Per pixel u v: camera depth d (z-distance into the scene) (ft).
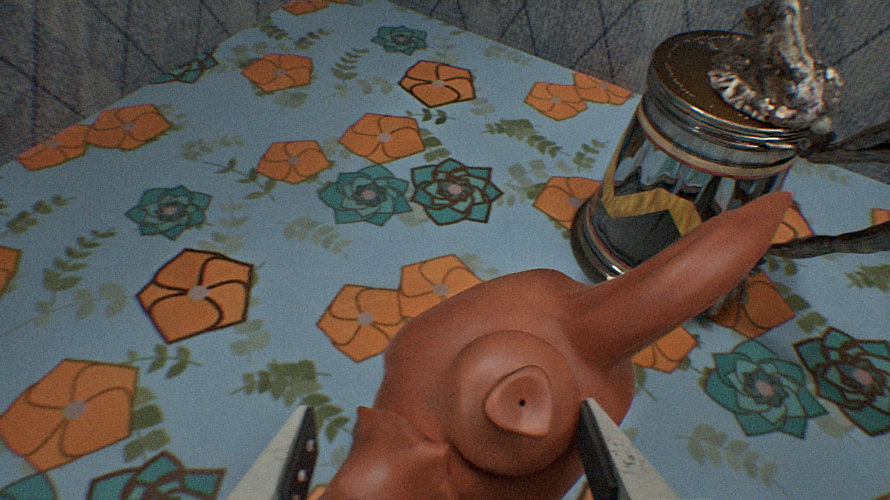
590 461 0.499
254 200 1.425
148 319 1.196
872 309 1.333
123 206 1.385
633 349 0.537
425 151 1.581
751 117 0.982
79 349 1.144
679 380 1.185
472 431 0.511
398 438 0.531
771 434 1.124
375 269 1.314
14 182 1.411
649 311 0.501
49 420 1.052
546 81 1.828
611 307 0.521
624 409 0.589
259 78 1.740
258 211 1.403
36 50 1.396
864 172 1.623
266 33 1.896
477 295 0.596
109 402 1.080
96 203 1.386
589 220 1.327
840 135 1.596
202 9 1.736
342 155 1.549
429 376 0.554
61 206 1.373
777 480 1.068
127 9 1.541
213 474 1.010
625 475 0.438
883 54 1.438
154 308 1.213
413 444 0.525
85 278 1.249
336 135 1.599
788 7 0.935
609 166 1.255
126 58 1.597
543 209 1.469
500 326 0.561
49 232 1.322
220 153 1.523
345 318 1.227
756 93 0.983
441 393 0.531
